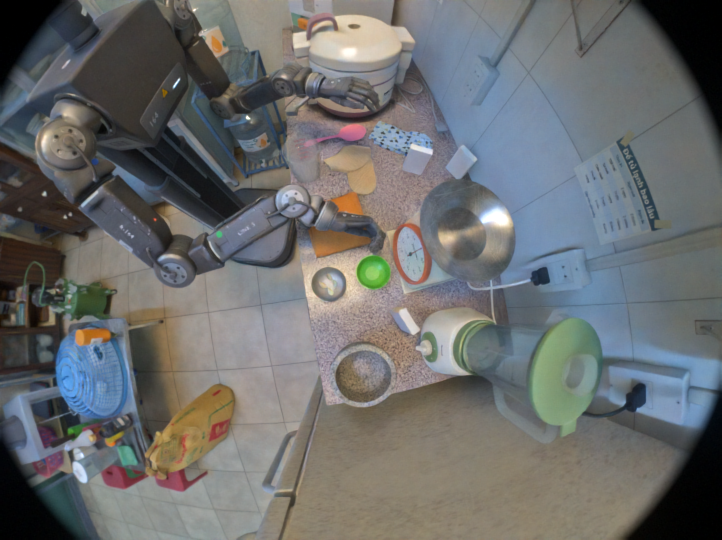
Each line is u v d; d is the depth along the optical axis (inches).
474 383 23.48
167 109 14.89
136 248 13.61
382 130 26.75
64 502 32.85
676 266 6.30
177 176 25.57
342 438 18.04
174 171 24.91
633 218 8.56
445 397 22.19
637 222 8.34
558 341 8.09
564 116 11.47
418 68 30.20
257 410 50.28
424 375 21.99
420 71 29.96
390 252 24.26
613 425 8.47
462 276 15.13
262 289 56.01
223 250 16.91
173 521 40.50
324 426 20.81
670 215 6.33
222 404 44.60
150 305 54.18
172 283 16.15
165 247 14.92
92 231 57.90
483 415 16.43
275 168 62.20
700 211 4.78
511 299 22.53
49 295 33.81
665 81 4.56
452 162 24.71
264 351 53.24
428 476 11.14
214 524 41.66
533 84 12.93
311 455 15.70
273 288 56.12
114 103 9.66
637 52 5.16
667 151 5.73
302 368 52.75
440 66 24.48
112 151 15.59
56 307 38.14
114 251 56.78
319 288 23.14
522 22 10.94
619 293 10.06
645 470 4.68
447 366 17.63
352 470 13.23
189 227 58.62
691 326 5.46
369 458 14.43
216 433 40.37
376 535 7.38
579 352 7.89
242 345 53.31
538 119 13.88
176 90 14.98
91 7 10.26
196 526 40.89
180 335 53.06
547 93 12.07
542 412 7.52
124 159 17.29
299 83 16.89
